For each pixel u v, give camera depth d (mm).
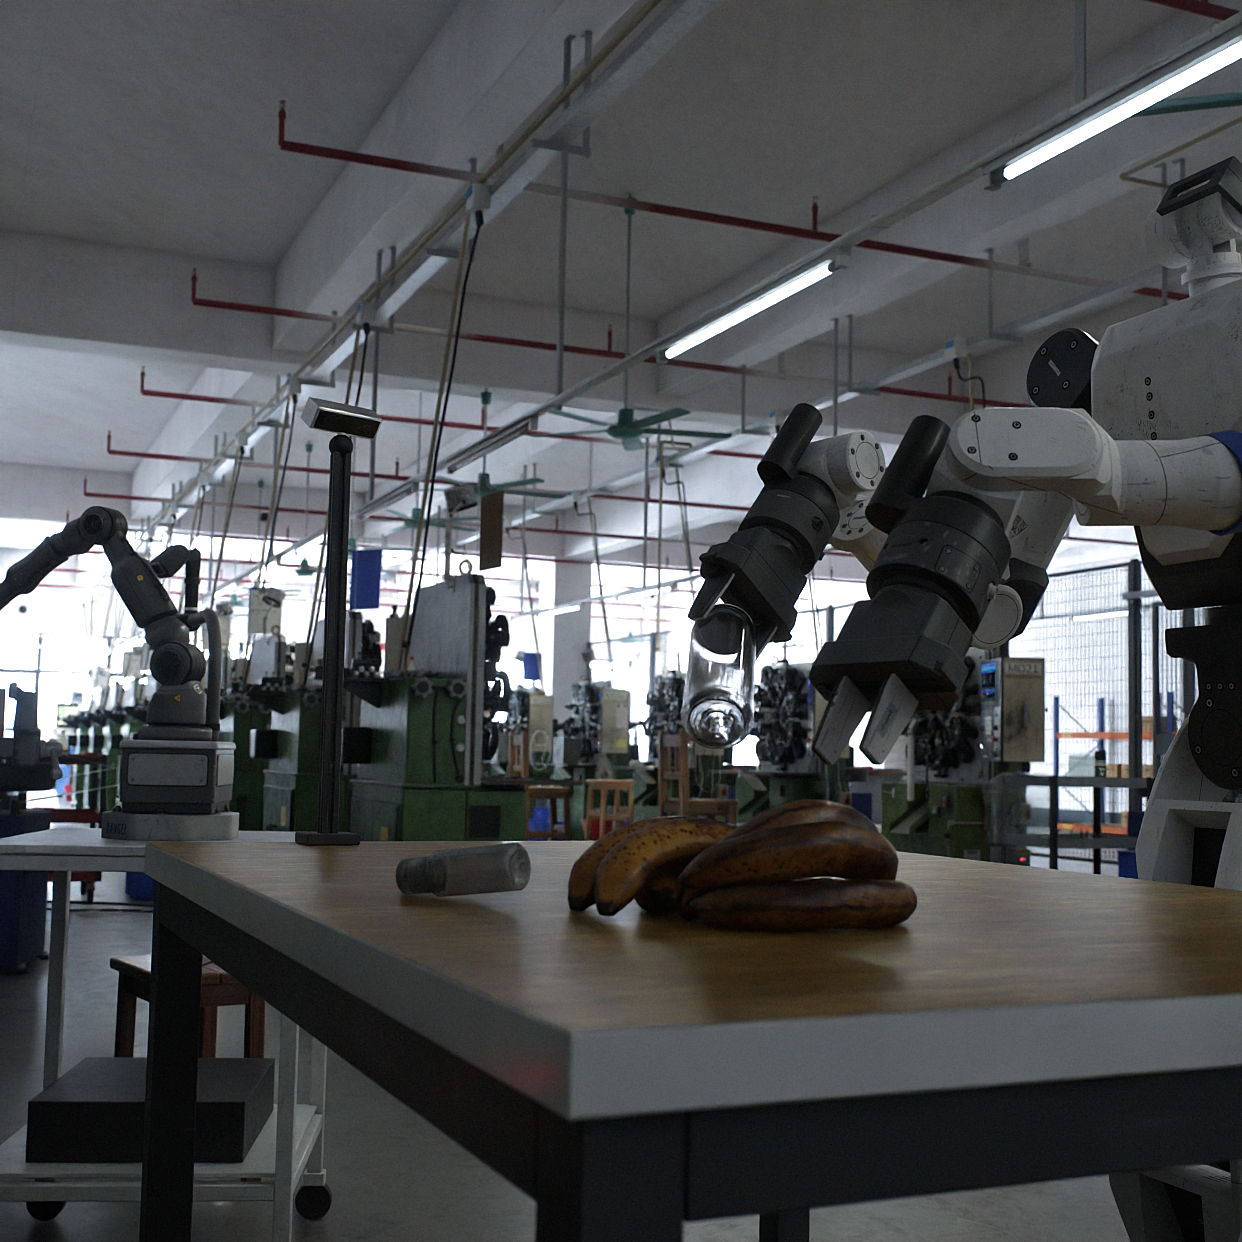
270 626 10801
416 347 12419
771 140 9337
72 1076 2837
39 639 30213
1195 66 3145
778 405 13670
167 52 8321
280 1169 2587
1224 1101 762
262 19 7920
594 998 698
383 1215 3122
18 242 11301
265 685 8580
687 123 9112
